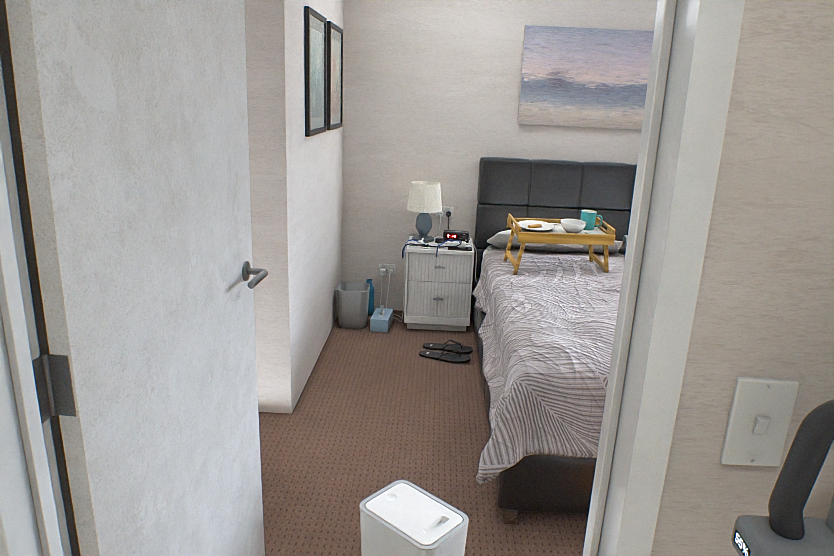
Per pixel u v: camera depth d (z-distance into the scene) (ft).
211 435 4.801
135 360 3.563
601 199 13.148
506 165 13.032
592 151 13.255
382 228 13.906
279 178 8.589
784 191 2.186
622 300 2.554
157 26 3.577
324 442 8.844
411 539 5.044
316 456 8.492
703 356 2.373
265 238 8.837
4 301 2.612
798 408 2.419
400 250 14.031
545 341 7.383
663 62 2.245
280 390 9.499
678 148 2.131
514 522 7.265
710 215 2.182
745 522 2.129
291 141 8.751
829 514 2.100
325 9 10.714
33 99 2.611
